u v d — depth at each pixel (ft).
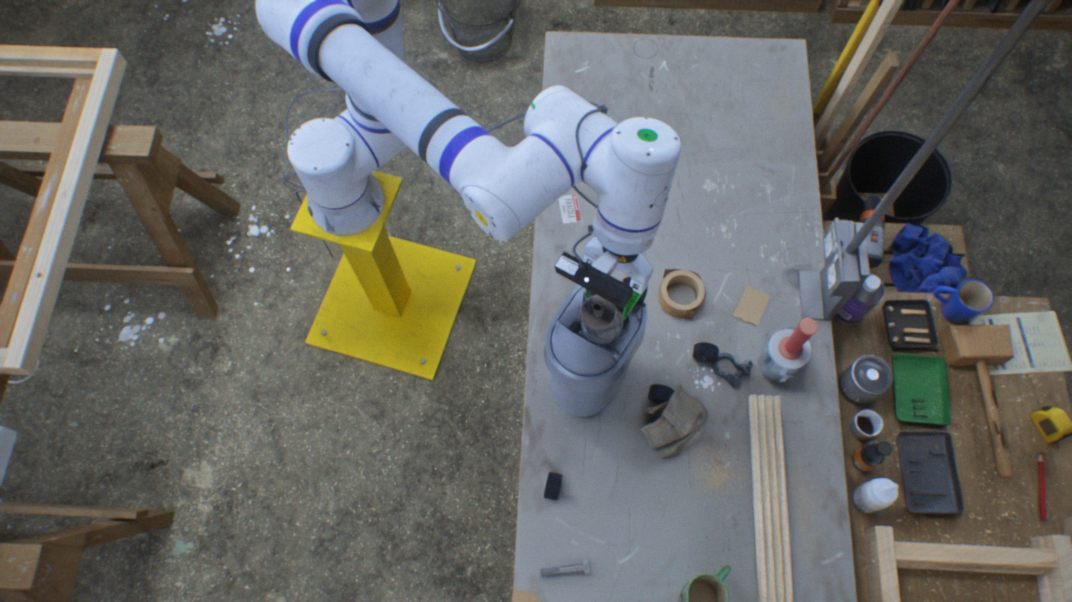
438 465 8.601
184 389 8.947
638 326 5.148
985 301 6.261
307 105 10.360
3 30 10.867
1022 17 3.464
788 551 5.364
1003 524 5.838
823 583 5.481
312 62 4.465
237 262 9.528
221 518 8.415
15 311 6.491
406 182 9.915
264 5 4.552
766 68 7.097
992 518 5.854
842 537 5.594
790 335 5.624
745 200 6.602
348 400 8.880
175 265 8.513
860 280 5.524
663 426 5.726
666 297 6.114
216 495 8.505
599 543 5.595
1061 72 10.436
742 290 6.301
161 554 8.285
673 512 5.669
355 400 8.880
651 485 5.741
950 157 9.972
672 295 6.291
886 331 6.405
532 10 10.906
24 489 8.549
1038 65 10.481
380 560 8.241
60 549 6.456
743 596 5.455
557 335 5.023
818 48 10.619
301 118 10.285
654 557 5.556
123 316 9.283
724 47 7.187
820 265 6.375
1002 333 6.163
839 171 9.913
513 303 9.296
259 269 9.491
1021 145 10.027
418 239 9.619
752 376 6.037
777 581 5.309
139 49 10.724
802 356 5.748
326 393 8.913
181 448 8.698
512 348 9.089
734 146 6.797
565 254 4.146
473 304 9.296
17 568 5.885
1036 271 9.382
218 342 9.152
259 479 8.564
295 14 4.441
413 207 9.783
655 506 5.685
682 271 6.195
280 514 8.425
